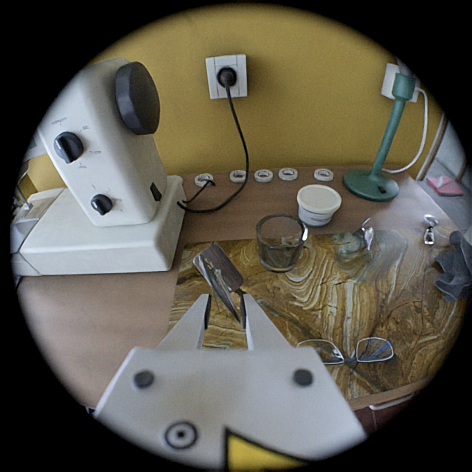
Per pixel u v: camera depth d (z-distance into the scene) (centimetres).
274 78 43.5
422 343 23.6
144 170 28.0
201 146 54.8
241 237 38.5
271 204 44.9
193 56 39.4
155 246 29.1
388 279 30.6
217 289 14.6
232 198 47.0
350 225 39.3
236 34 36.7
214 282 14.8
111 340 26.4
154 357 6.2
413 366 21.9
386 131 38.1
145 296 31.0
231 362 6.2
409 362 22.3
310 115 49.8
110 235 29.9
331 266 33.0
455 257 29.7
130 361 5.9
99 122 19.6
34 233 31.3
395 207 42.5
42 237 30.5
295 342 25.4
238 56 36.5
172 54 38.7
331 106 48.2
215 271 15.8
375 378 21.7
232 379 5.5
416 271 31.2
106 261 31.1
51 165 54.4
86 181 24.4
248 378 5.6
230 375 5.7
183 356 6.4
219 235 39.2
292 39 37.6
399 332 25.0
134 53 37.4
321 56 40.0
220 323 27.6
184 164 58.4
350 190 46.5
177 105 46.8
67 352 24.9
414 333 24.7
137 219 29.6
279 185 49.7
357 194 45.2
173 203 36.7
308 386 5.3
